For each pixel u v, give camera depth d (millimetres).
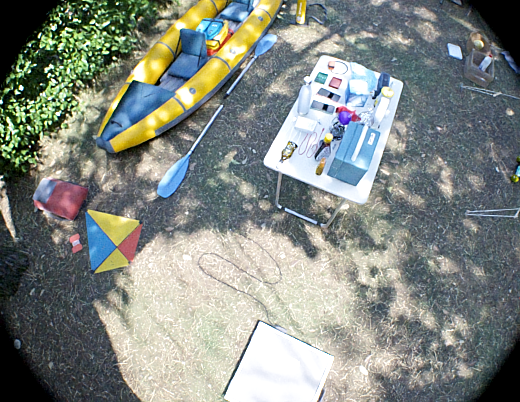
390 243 1931
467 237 1923
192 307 1795
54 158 2310
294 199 2086
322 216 2026
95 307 1801
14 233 2027
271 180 2155
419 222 1987
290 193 2092
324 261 1895
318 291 1818
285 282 1847
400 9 3079
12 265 1775
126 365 1652
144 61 2381
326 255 1911
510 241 1896
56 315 1775
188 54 2556
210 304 1803
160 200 2111
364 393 1559
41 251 1967
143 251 1955
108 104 2537
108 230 2015
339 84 1613
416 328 1698
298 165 1400
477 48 2579
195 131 2362
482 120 2362
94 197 2138
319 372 1595
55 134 2412
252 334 1721
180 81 2513
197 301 1812
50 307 1797
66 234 2015
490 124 2344
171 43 2531
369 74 1602
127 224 2032
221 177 2177
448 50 2767
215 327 1746
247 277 1866
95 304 1807
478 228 1950
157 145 2316
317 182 1359
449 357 1607
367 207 2044
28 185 2202
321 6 3082
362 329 1713
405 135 2296
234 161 2224
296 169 1391
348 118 1285
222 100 2493
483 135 2292
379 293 1799
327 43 2787
